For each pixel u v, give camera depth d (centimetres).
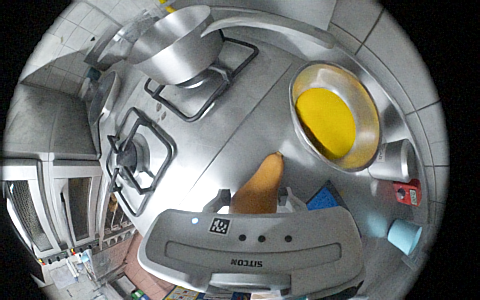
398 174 6.7
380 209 12.8
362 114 11.8
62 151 19.7
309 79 14.2
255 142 20.2
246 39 20.4
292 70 18.3
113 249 96.6
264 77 19.1
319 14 5.9
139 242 146.4
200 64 15.4
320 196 17.1
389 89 6.2
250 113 20.0
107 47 24.3
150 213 24.9
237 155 20.9
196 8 10.3
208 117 21.5
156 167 24.3
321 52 12.5
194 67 15.4
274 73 18.7
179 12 11.2
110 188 23.7
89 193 36.0
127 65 31.6
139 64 11.6
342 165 12.8
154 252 7.8
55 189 17.3
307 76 13.6
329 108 15.1
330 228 7.4
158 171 22.1
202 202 22.3
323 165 17.4
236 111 20.4
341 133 14.7
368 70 7.6
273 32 15.1
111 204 69.1
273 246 7.7
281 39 15.8
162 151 23.9
